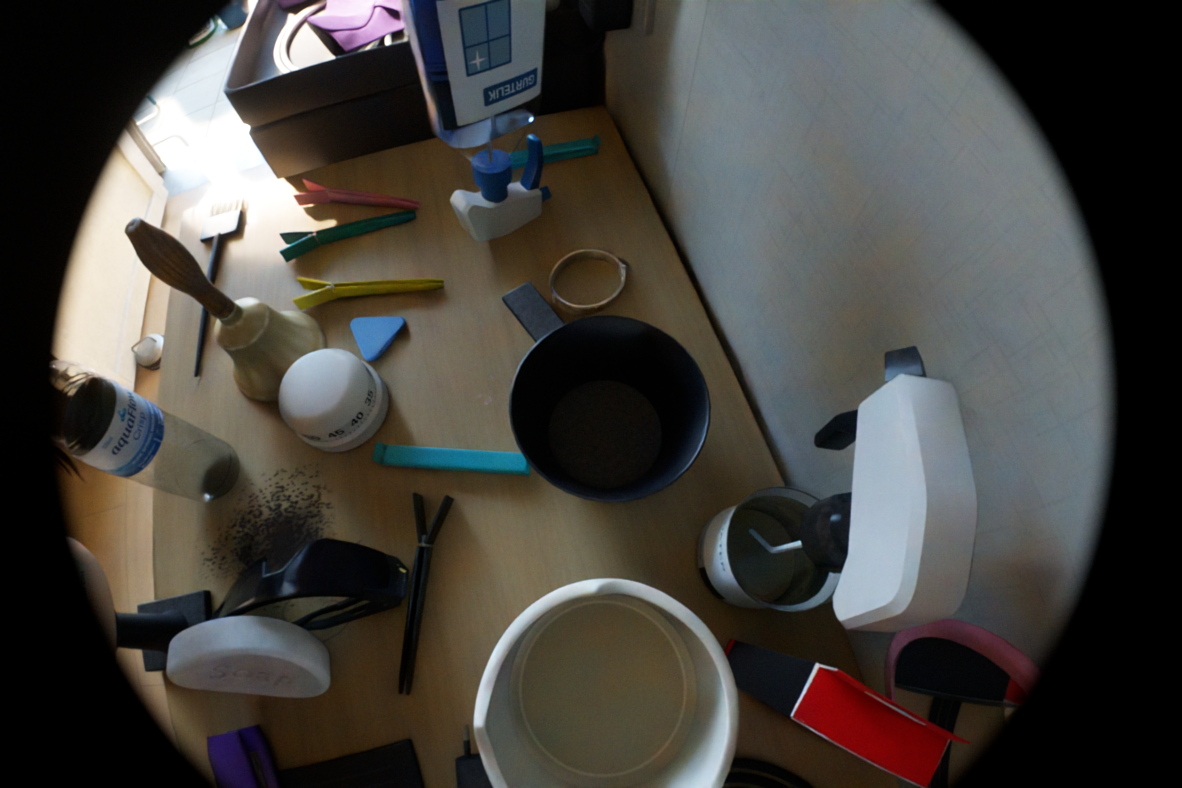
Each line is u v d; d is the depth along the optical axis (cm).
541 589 29.8
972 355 16.8
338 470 32.8
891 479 13.6
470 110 27.8
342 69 39.0
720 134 30.4
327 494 32.1
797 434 31.5
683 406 30.8
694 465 33.0
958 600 11.9
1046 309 13.2
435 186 43.4
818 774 25.4
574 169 44.2
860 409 16.0
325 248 40.6
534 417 31.2
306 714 26.6
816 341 26.8
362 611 29.1
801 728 26.5
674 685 23.8
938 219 16.6
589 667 24.2
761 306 31.8
